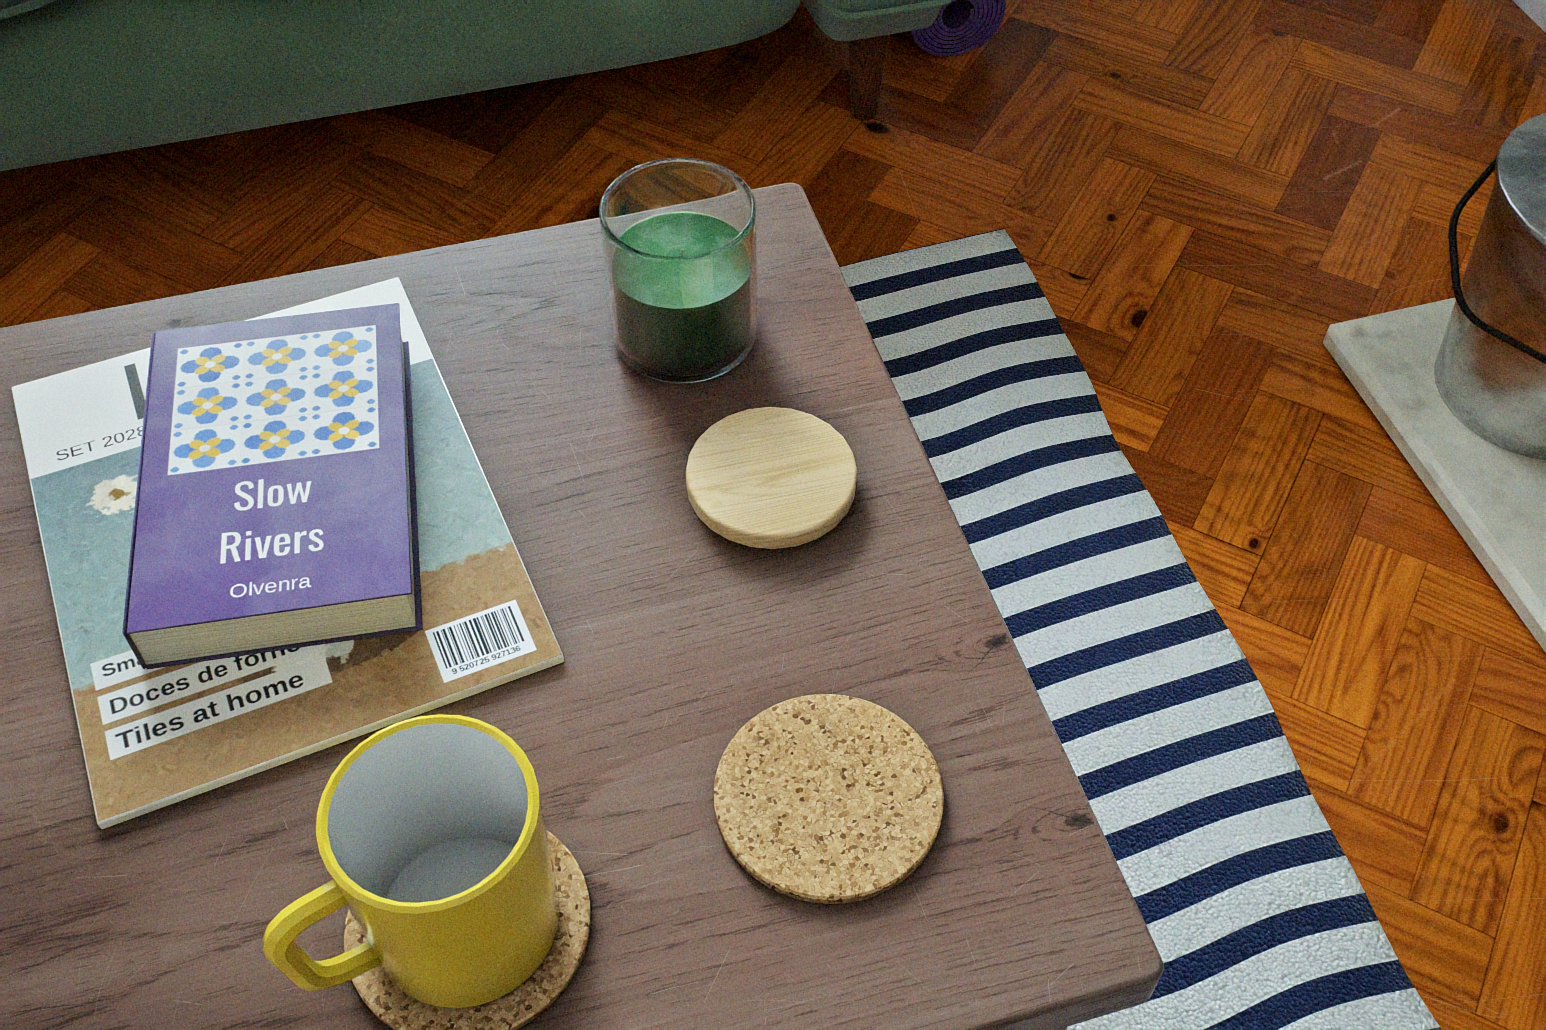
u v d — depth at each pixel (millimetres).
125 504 770
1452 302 1456
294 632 711
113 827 666
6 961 628
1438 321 1440
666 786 681
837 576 754
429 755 600
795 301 874
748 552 762
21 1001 618
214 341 800
